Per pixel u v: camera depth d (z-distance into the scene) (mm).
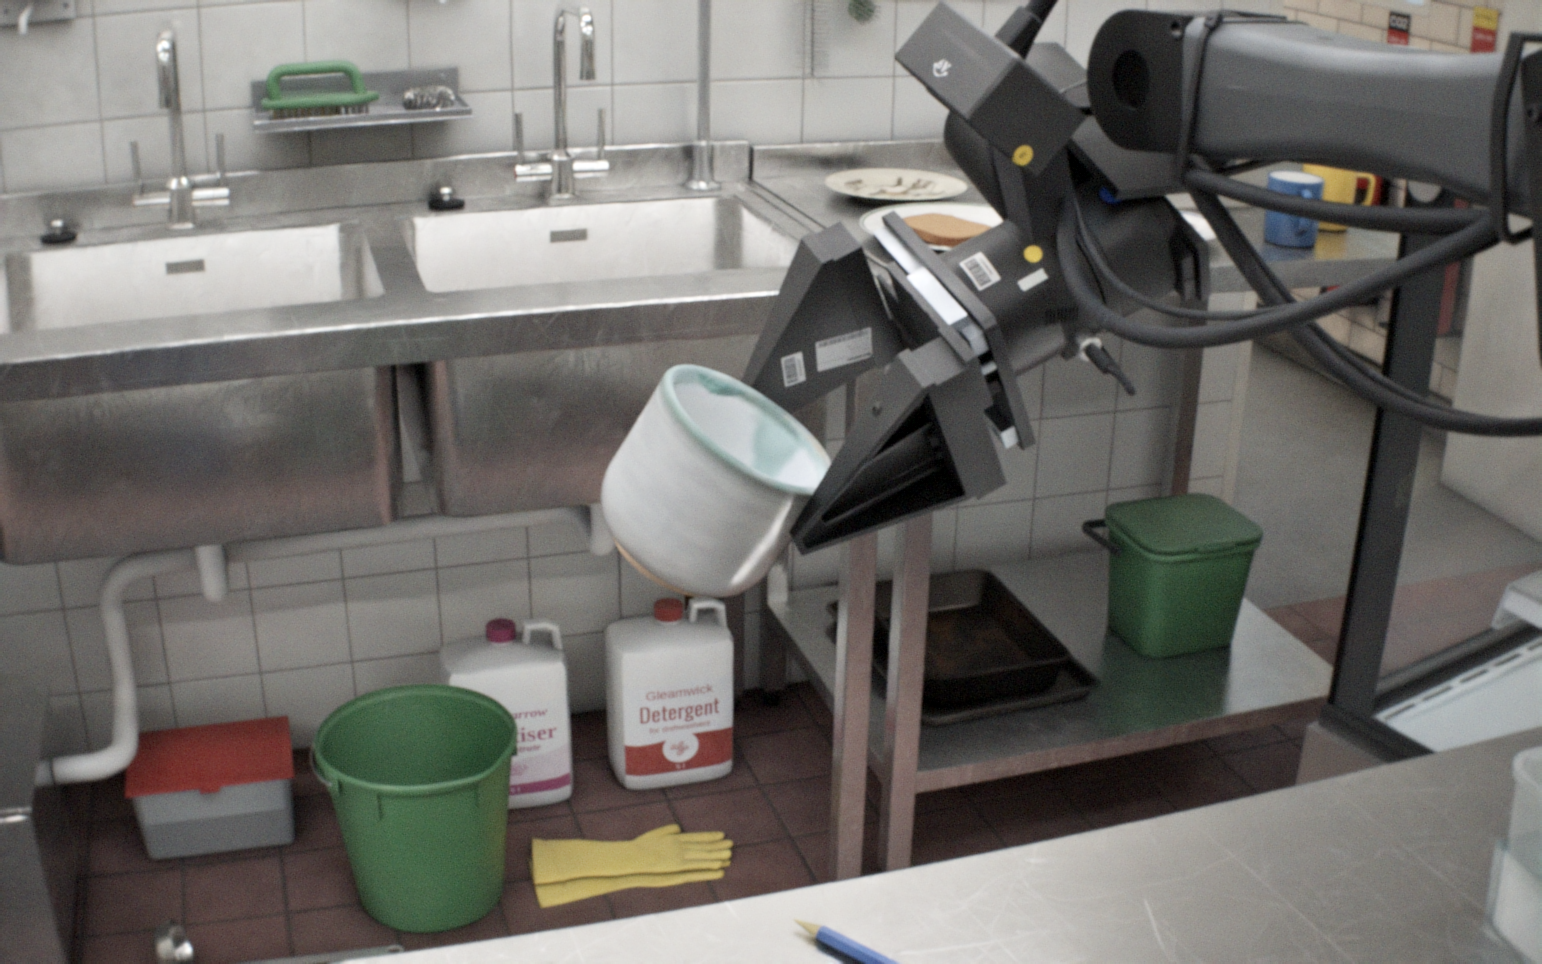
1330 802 905
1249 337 533
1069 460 2882
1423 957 769
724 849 2374
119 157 2195
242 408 1854
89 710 2478
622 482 679
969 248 684
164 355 1690
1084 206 678
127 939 2127
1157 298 697
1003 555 2911
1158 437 2925
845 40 2472
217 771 2309
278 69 2109
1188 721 2362
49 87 2126
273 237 2209
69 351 1662
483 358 1926
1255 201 570
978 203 2356
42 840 1978
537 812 2475
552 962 771
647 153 2424
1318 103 541
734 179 2481
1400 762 944
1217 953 779
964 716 2351
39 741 2060
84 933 2131
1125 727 2347
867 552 2073
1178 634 2534
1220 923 802
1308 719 2756
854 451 654
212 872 2288
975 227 2126
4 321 2022
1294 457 3941
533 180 2336
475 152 2360
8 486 1795
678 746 2527
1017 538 2907
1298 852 859
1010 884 836
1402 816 890
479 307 1829
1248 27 582
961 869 849
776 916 810
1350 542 3464
